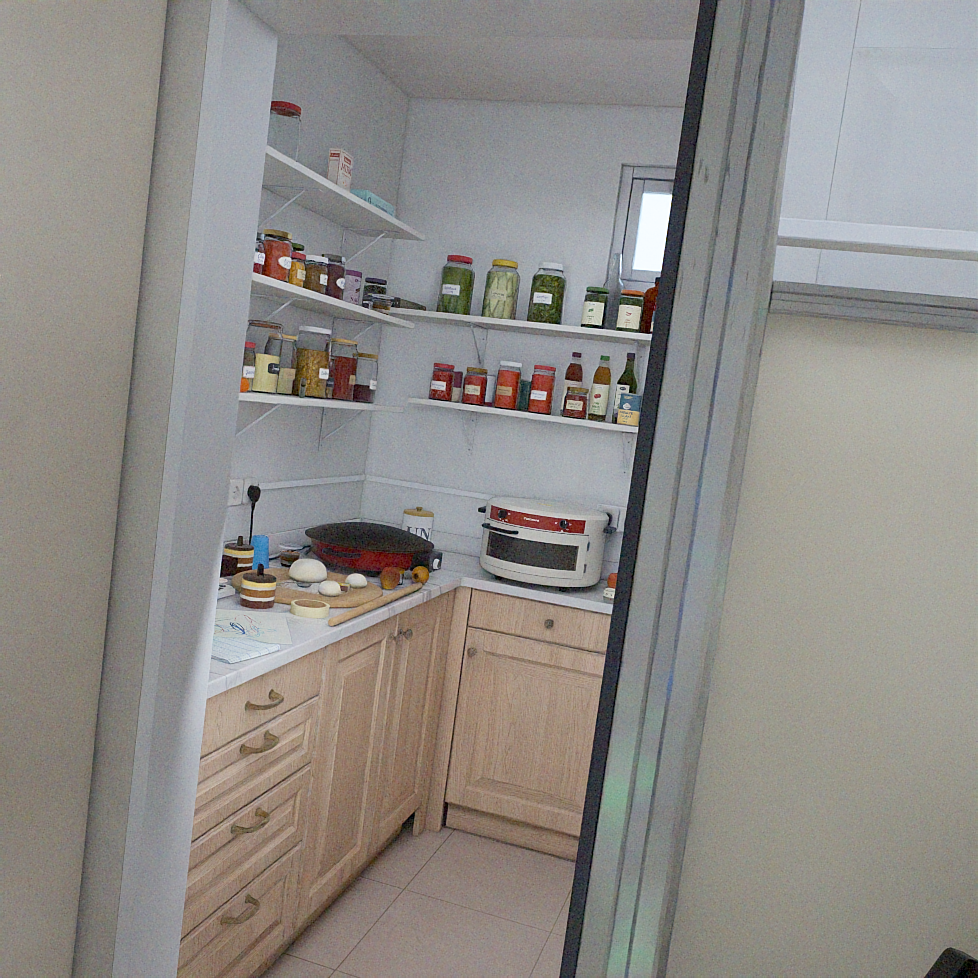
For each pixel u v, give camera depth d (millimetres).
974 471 959
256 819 2090
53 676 1450
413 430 3692
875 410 981
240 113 1521
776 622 1017
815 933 1022
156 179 1498
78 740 1527
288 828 2269
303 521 3329
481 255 3582
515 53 3039
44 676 1431
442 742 3255
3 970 1442
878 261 1145
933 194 1124
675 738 355
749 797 1033
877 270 1146
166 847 1635
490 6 1368
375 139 3416
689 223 345
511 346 3562
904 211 1134
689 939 1058
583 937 368
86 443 1442
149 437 1522
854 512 991
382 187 3528
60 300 1348
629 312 3211
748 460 1017
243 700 1958
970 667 969
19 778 1413
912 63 1130
